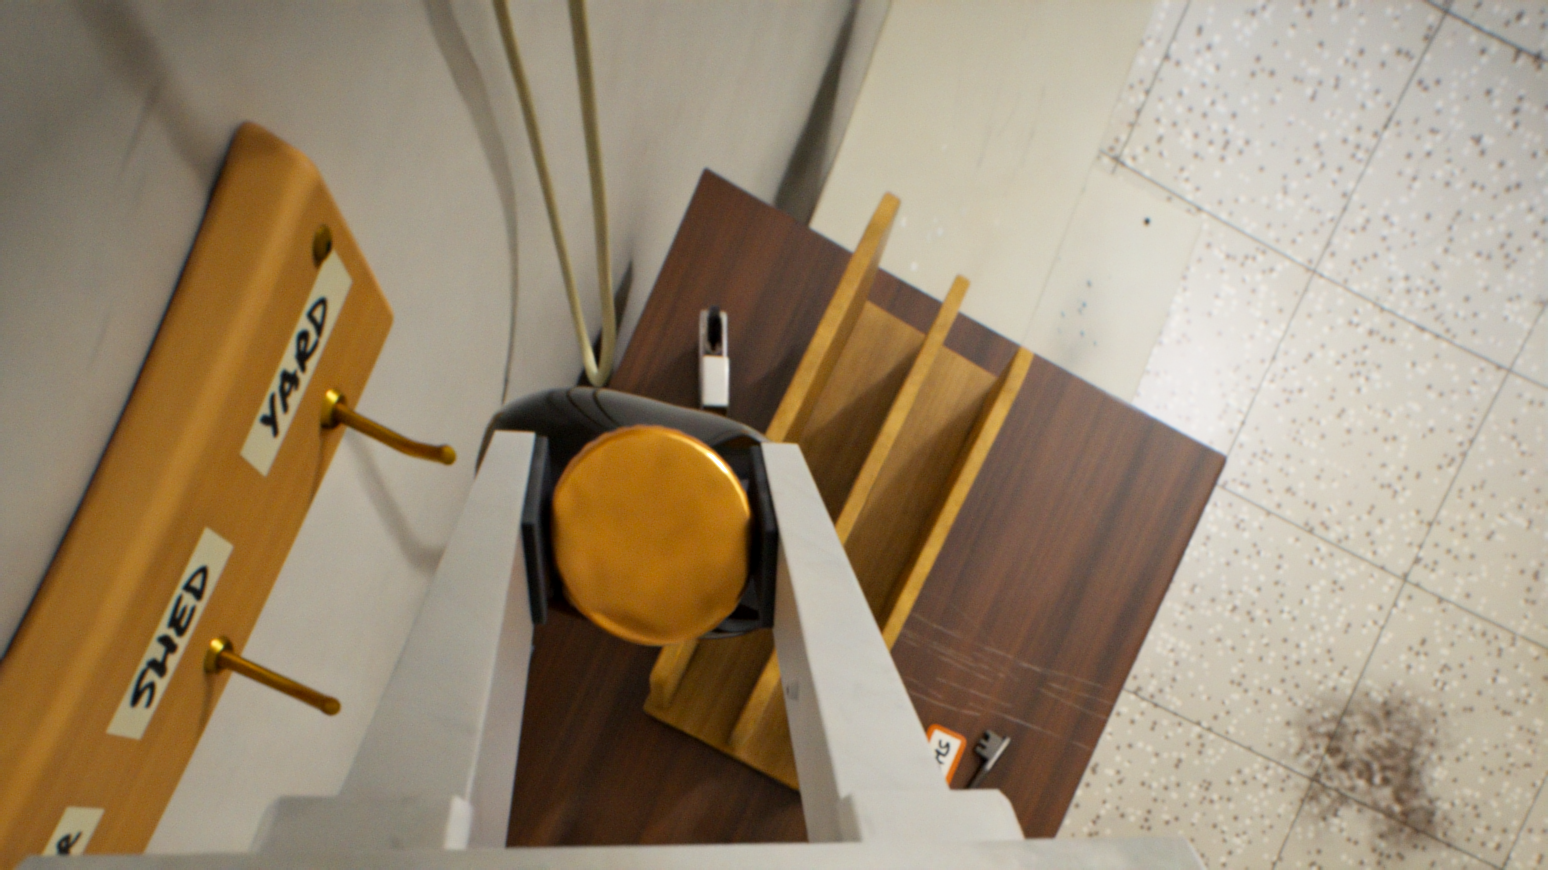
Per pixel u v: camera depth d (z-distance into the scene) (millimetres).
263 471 299
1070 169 994
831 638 140
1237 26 1521
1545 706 1605
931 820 108
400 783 110
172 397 266
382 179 337
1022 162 988
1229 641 1542
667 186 652
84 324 247
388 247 356
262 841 98
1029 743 639
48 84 225
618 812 608
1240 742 1547
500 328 480
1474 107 1566
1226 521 1537
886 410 611
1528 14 1569
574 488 164
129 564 266
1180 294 1521
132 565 266
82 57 230
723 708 602
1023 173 988
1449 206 1566
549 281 517
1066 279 1237
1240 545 1541
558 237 462
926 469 615
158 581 275
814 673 133
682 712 599
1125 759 1526
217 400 268
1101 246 1242
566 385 618
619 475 164
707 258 608
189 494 272
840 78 1147
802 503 171
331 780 521
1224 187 1525
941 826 107
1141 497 644
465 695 123
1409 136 1556
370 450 404
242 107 271
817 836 131
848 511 521
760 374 613
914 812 109
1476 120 1567
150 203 253
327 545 403
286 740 446
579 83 315
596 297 603
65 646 264
